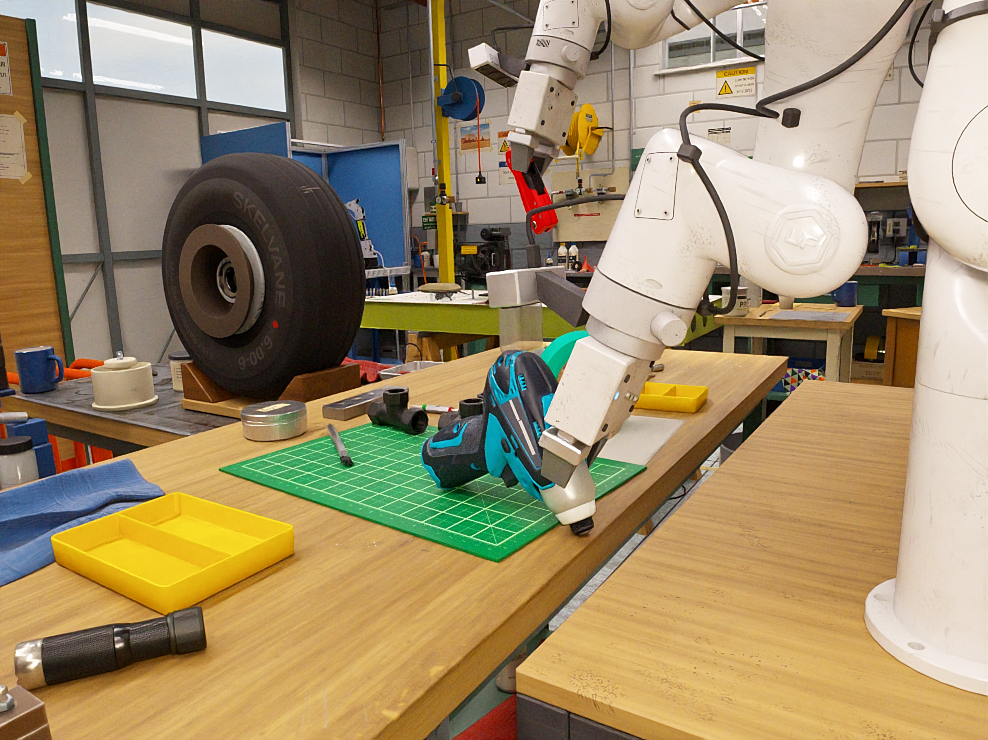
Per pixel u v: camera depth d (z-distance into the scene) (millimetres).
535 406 525
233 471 698
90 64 3826
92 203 3949
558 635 425
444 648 390
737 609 446
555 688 379
